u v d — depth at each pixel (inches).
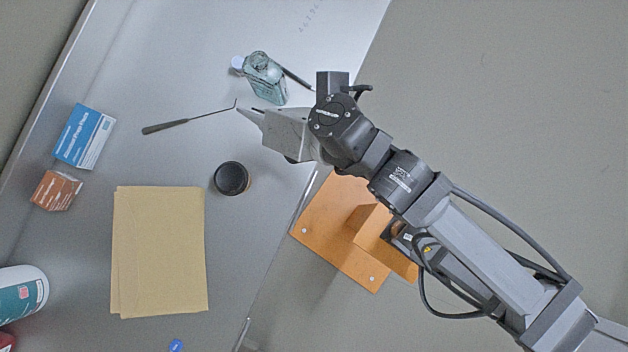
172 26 32.58
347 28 32.57
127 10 32.38
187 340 30.92
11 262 31.30
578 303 16.86
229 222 31.53
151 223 30.92
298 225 65.51
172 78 32.29
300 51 32.44
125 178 31.75
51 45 27.91
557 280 16.78
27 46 26.01
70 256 31.34
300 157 18.96
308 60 32.39
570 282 16.44
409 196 15.79
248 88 32.24
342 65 32.36
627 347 50.67
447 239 16.35
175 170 31.80
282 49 32.45
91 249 31.38
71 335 30.93
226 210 31.59
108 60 32.39
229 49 32.45
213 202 31.63
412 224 15.93
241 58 30.39
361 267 65.06
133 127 32.02
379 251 32.76
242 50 32.44
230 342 30.91
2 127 26.87
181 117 32.08
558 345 17.02
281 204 31.62
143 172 31.78
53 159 31.59
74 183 30.61
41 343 30.89
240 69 30.67
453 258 24.52
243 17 32.63
